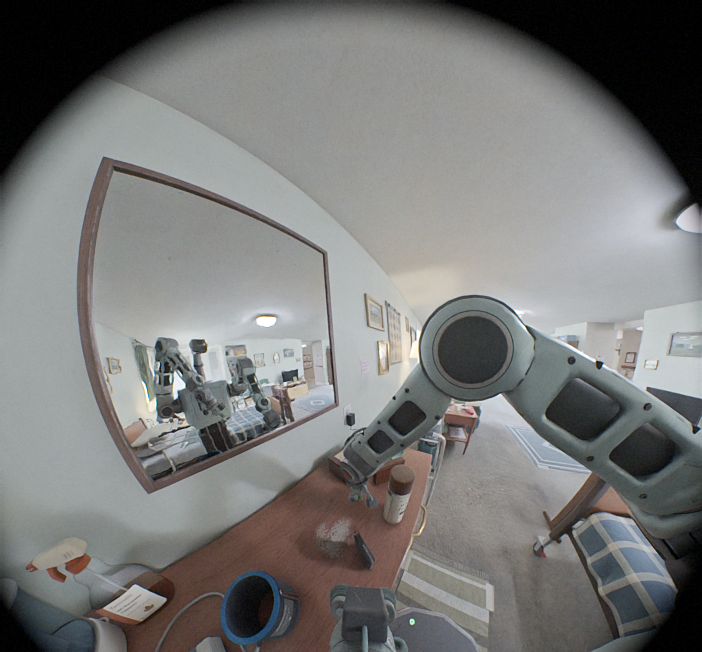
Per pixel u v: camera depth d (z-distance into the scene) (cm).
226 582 13.1
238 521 30.3
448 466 127.3
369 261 84.6
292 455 49.1
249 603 9.5
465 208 32.0
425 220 46.4
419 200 35.2
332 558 22.4
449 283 114.0
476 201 26.4
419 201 35.7
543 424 5.2
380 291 102.3
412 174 23.7
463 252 64.0
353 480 29.0
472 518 65.7
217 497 26.6
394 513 28.8
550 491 48.8
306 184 29.7
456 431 157.2
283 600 9.8
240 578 10.7
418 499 36.4
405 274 110.3
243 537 25.1
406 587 38.2
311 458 57.3
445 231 50.6
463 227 43.7
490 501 71.7
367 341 88.3
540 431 5.5
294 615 9.6
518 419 169.4
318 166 22.7
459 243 56.9
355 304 73.9
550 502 42.0
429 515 81.1
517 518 48.4
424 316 261.4
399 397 15.3
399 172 23.9
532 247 34.1
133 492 11.1
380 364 103.7
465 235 48.8
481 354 7.4
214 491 26.2
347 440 28.7
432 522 74.6
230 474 30.6
